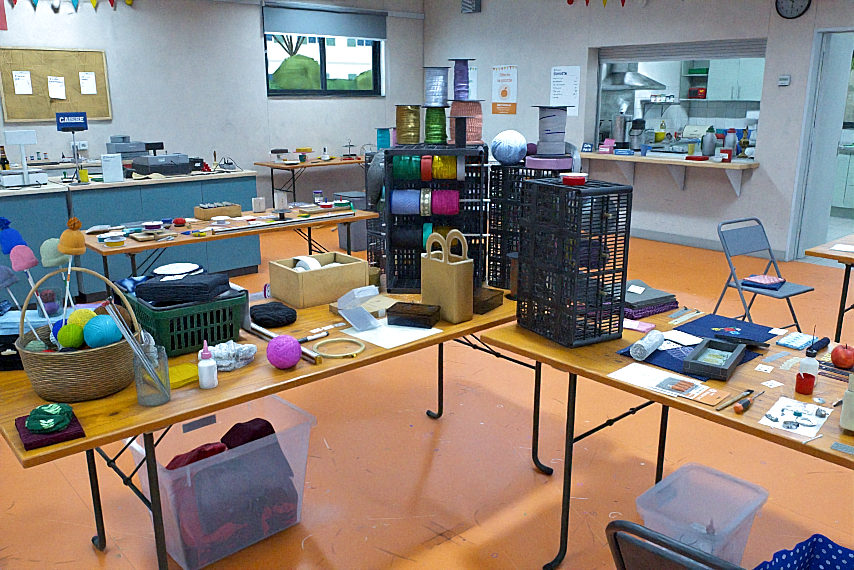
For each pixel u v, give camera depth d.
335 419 3.486
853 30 6.082
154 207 5.624
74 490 2.857
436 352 4.393
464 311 2.497
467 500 2.785
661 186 7.602
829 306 5.325
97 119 7.320
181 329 2.166
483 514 2.691
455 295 2.452
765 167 6.752
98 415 1.775
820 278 6.141
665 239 7.662
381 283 3.021
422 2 9.813
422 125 10.236
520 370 4.102
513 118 8.976
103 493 2.836
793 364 2.099
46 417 1.641
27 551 2.472
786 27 6.397
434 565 2.399
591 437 3.295
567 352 2.205
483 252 3.016
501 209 2.857
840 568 2.115
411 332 2.393
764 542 2.514
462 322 2.499
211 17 7.920
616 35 7.691
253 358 2.142
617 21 7.653
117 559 2.430
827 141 6.844
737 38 6.739
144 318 2.286
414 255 3.028
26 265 1.843
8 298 5.057
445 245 2.439
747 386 1.943
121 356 1.876
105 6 7.183
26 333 1.925
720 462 3.066
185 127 7.966
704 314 2.583
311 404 3.656
